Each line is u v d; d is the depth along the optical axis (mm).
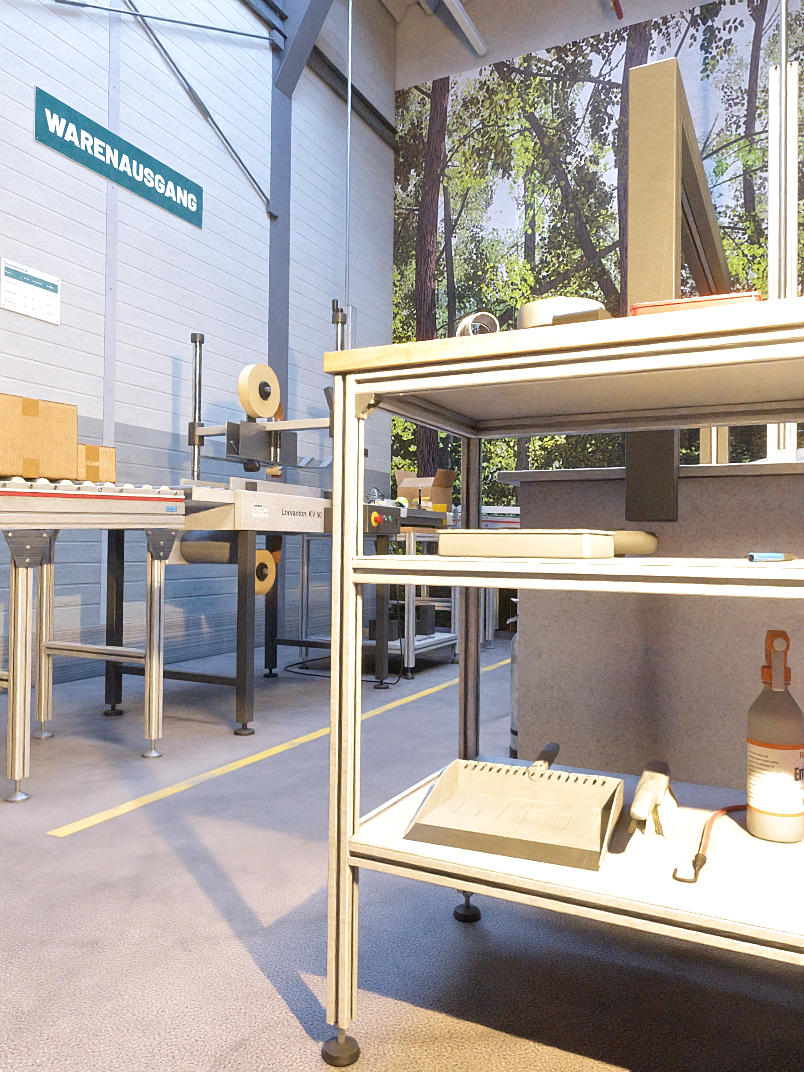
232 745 2552
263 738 2649
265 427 3270
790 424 2333
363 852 984
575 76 5906
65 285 3644
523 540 959
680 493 1402
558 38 5971
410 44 6538
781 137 2326
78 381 3712
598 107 5824
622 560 880
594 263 5818
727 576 800
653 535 1138
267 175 5022
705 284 2242
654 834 1010
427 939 1310
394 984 1175
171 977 1187
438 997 1142
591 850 944
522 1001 1135
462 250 6295
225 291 4659
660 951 1280
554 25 5986
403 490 4605
